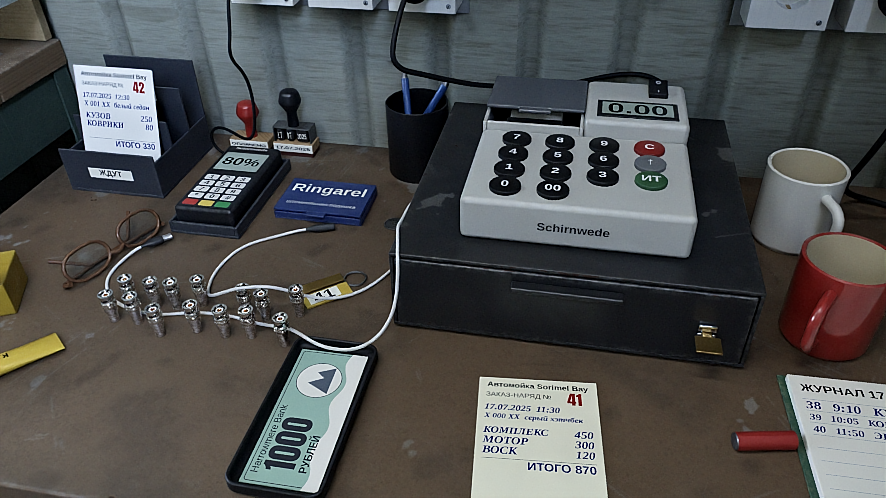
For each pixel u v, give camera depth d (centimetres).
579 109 76.1
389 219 87.0
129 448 60.5
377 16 91.5
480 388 64.9
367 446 60.1
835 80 85.3
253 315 69.6
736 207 71.4
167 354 69.4
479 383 65.3
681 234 63.0
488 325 69.0
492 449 59.4
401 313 70.4
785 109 88.0
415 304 69.3
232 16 95.6
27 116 99.2
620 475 57.4
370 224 86.5
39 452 60.3
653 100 77.1
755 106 88.5
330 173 96.5
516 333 68.8
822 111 87.9
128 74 88.9
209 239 84.7
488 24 89.1
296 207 87.2
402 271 67.2
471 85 82.8
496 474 57.5
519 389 64.7
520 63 91.9
